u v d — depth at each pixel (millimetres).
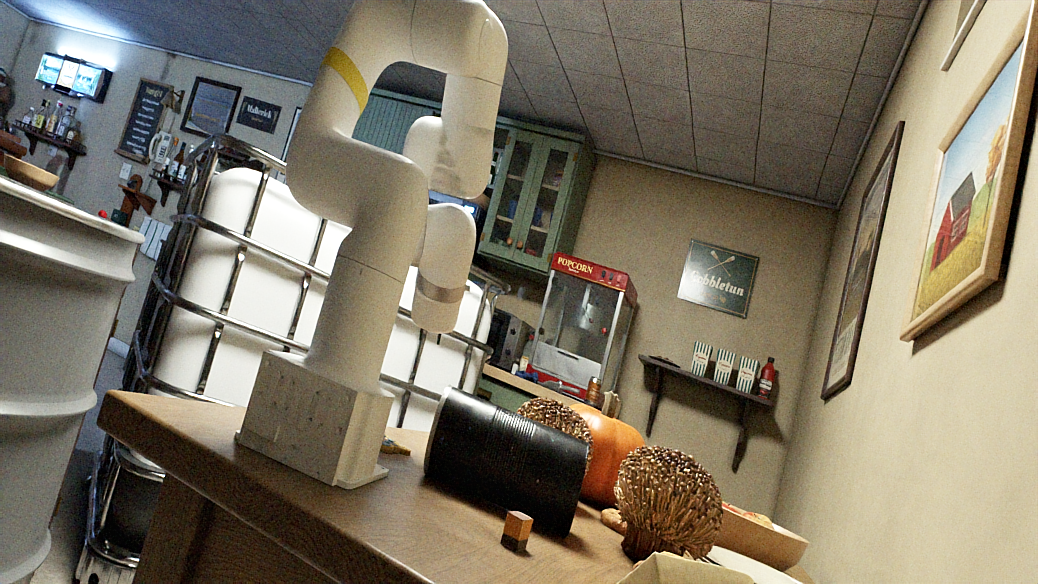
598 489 1103
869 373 1493
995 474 670
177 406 613
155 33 5164
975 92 996
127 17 5053
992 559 633
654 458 798
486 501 776
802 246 3349
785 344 3291
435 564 470
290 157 660
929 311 976
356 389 581
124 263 1260
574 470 735
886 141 2096
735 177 3480
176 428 541
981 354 789
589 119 3507
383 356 652
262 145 4863
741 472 3254
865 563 1134
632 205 3721
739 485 3246
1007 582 591
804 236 3354
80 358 1187
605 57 2846
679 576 463
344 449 569
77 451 2726
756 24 2256
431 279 867
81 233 1113
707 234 3536
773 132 2893
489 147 836
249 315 1933
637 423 3483
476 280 3799
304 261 2022
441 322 910
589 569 650
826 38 2186
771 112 2745
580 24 2679
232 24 4282
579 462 741
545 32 2844
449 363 2381
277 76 4913
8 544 1119
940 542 786
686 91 2849
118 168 5414
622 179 3773
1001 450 669
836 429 1798
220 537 577
